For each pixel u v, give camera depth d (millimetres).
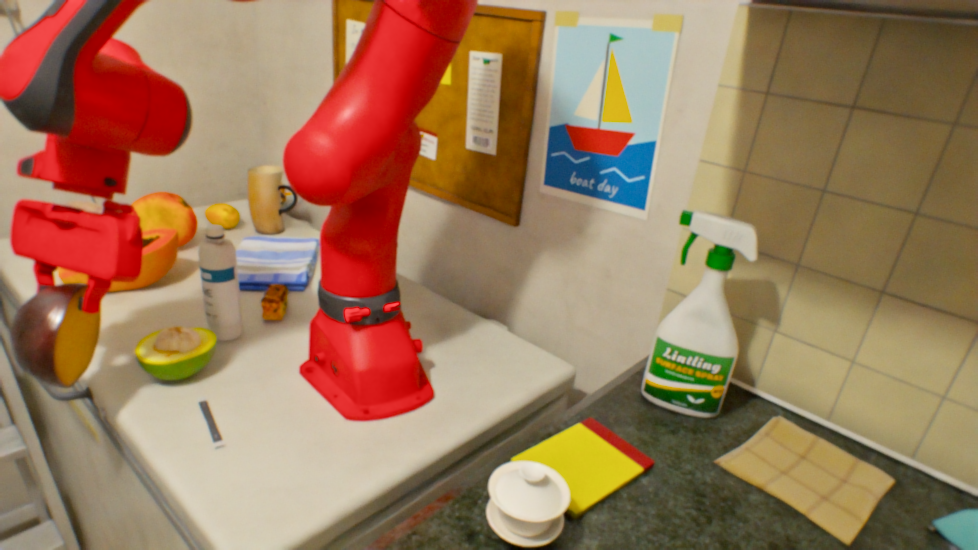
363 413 831
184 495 687
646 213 924
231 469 727
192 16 1432
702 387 783
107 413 825
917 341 717
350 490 714
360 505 708
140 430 774
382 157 743
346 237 822
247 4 1514
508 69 1022
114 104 623
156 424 786
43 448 1542
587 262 1027
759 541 623
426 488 810
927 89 649
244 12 1515
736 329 868
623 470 689
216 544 636
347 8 1264
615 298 1007
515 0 987
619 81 897
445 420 849
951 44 626
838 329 774
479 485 658
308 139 698
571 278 1060
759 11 739
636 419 792
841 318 768
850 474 724
